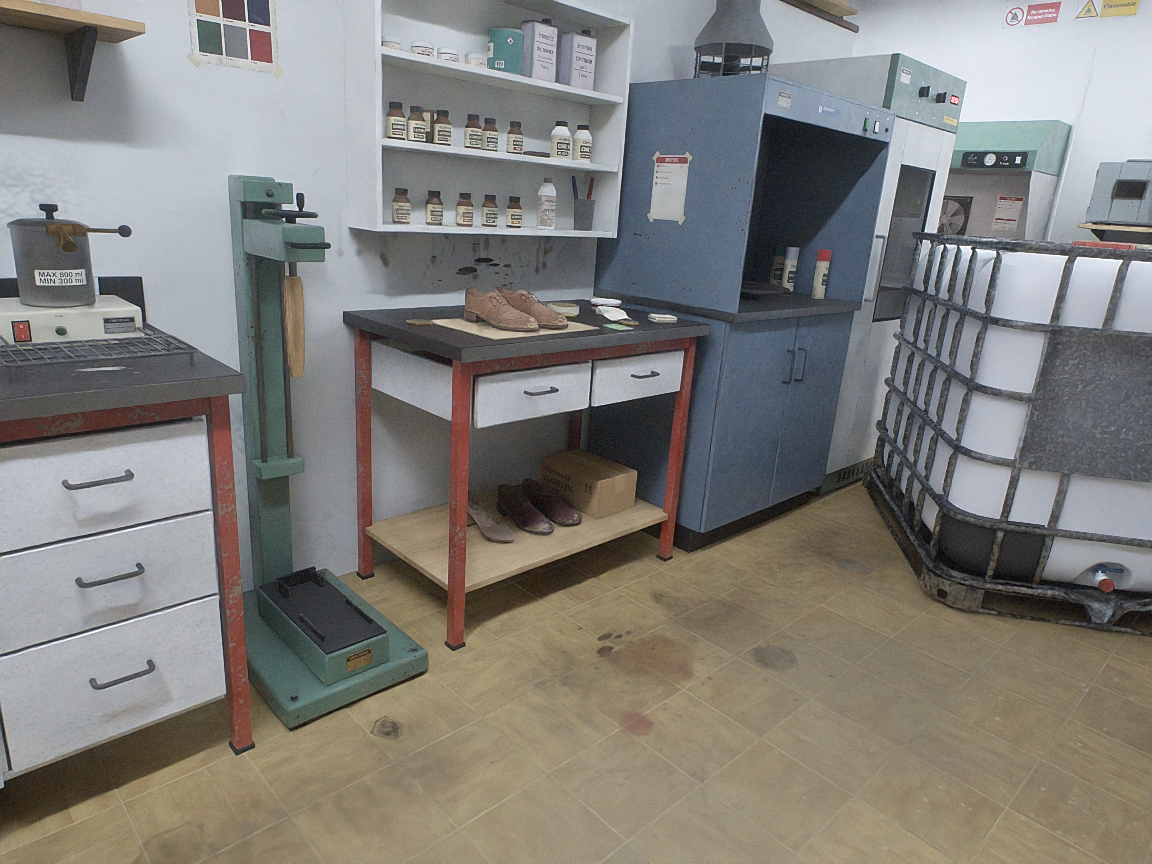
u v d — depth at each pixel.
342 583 2.256
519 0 2.266
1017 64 4.706
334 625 1.878
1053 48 4.558
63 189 1.676
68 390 1.235
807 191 3.128
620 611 2.346
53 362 1.274
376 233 2.220
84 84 1.603
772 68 3.246
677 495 2.646
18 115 1.590
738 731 1.841
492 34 2.210
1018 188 4.742
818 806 1.624
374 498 2.454
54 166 1.654
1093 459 2.271
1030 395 2.255
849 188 2.998
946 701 2.013
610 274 2.819
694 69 2.851
